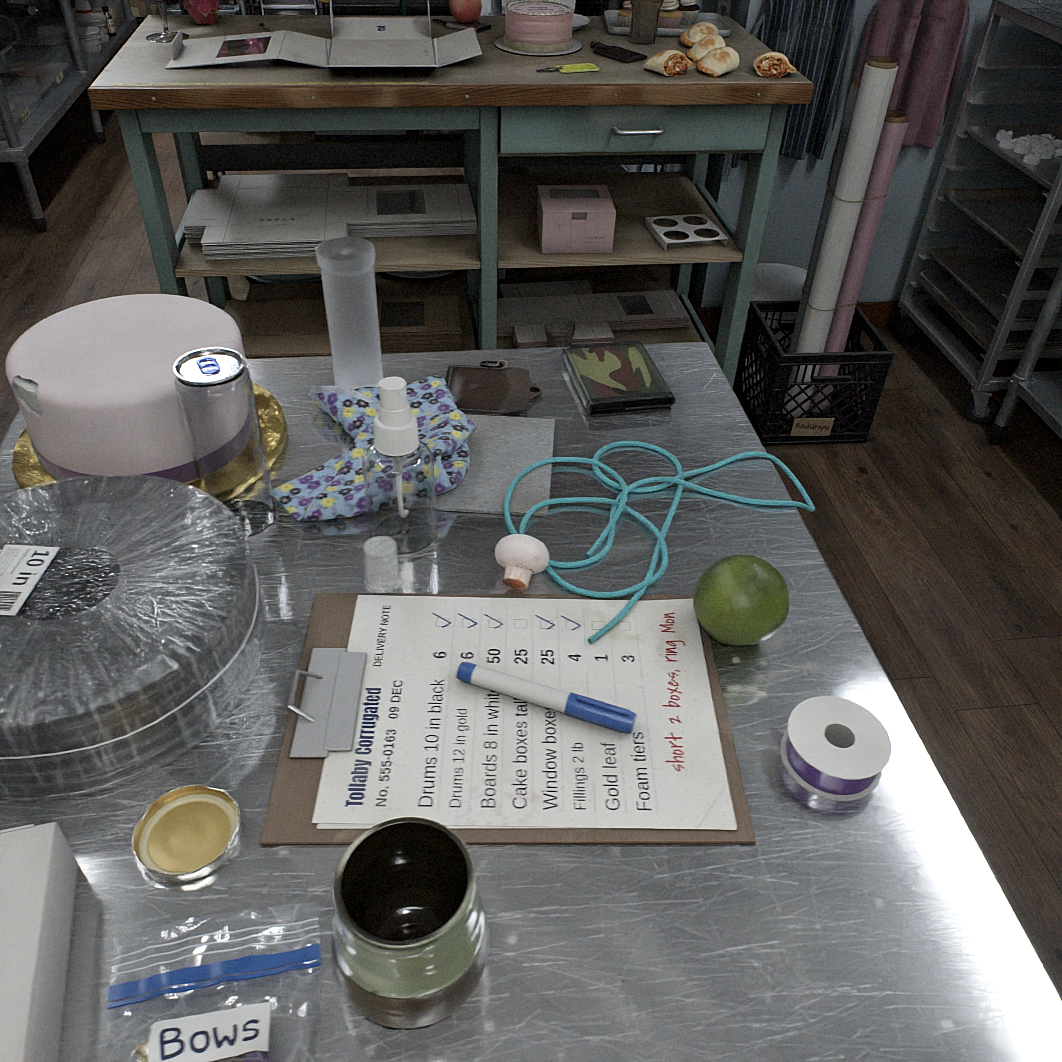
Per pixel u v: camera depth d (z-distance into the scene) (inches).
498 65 79.42
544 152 79.71
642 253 88.68
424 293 110.42
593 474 35.37
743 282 90.75
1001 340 96.38
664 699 26.91
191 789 24.21
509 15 82.15
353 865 19.06
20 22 182.37
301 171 157.53
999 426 98.81
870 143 82.75
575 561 31.58
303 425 37.34
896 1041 20.09
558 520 33.22
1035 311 99.96
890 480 95.14
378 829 19.26
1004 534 89.03
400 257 86.51
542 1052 19.73
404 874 21.05
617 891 22.54
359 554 31.55
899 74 97.99
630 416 38.49
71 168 155.64
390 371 40.69
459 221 90.22
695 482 35.16
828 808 24.48
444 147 102.86
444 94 74.57
